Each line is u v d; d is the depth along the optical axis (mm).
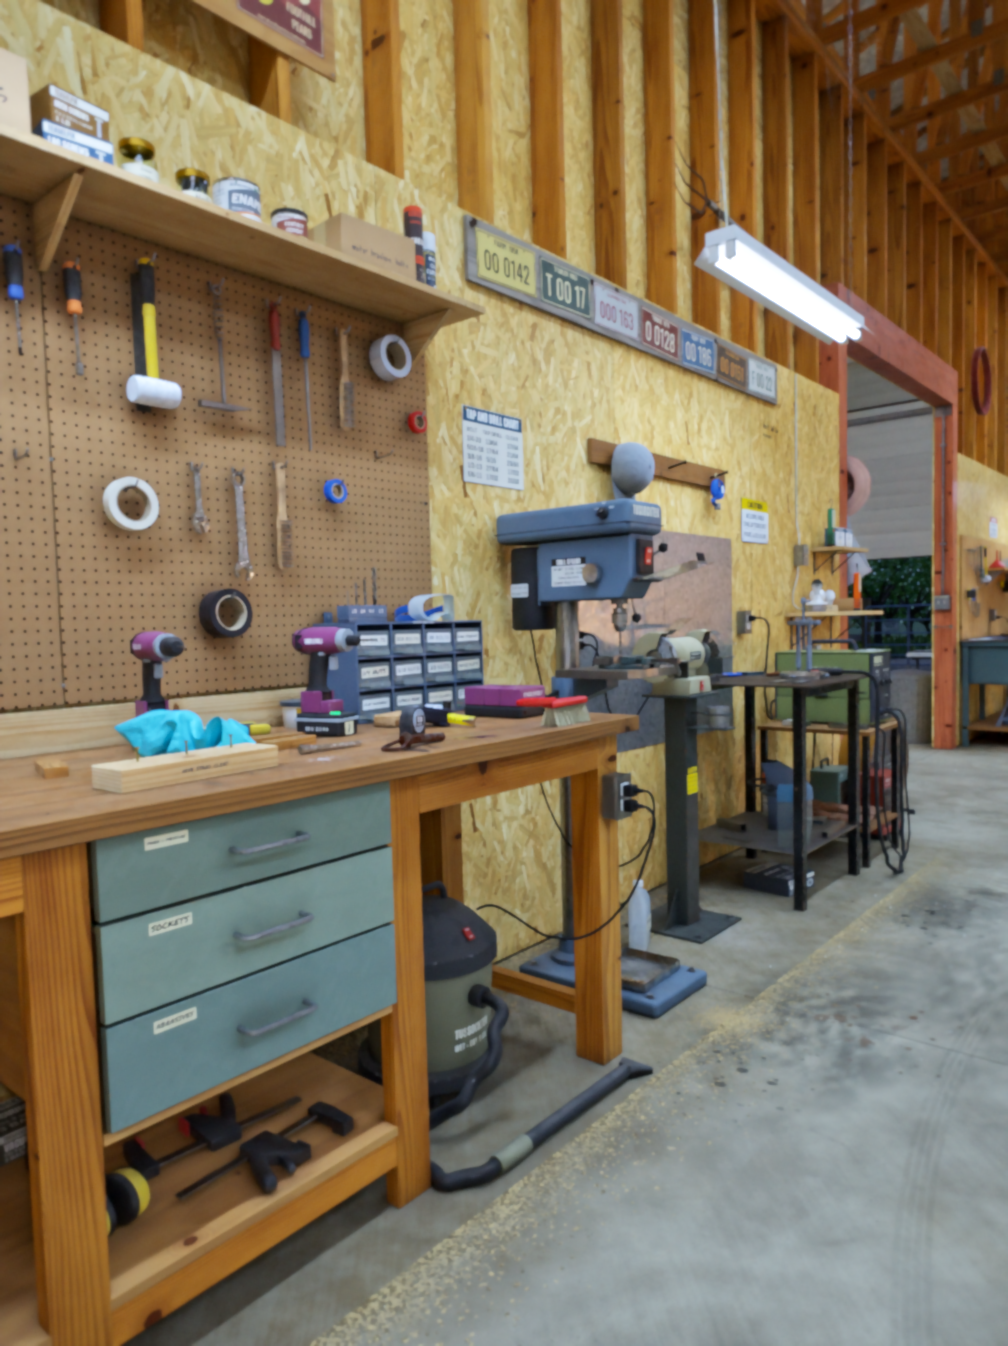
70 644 1895
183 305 2077
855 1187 1798
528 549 2885
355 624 2259
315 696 2046
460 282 2821
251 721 2231
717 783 4225
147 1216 1505
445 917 2166
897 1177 1826
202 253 2084
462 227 2823
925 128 9154
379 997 1689
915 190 6561
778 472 4686
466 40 2940
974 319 7807
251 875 1469
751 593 4469
